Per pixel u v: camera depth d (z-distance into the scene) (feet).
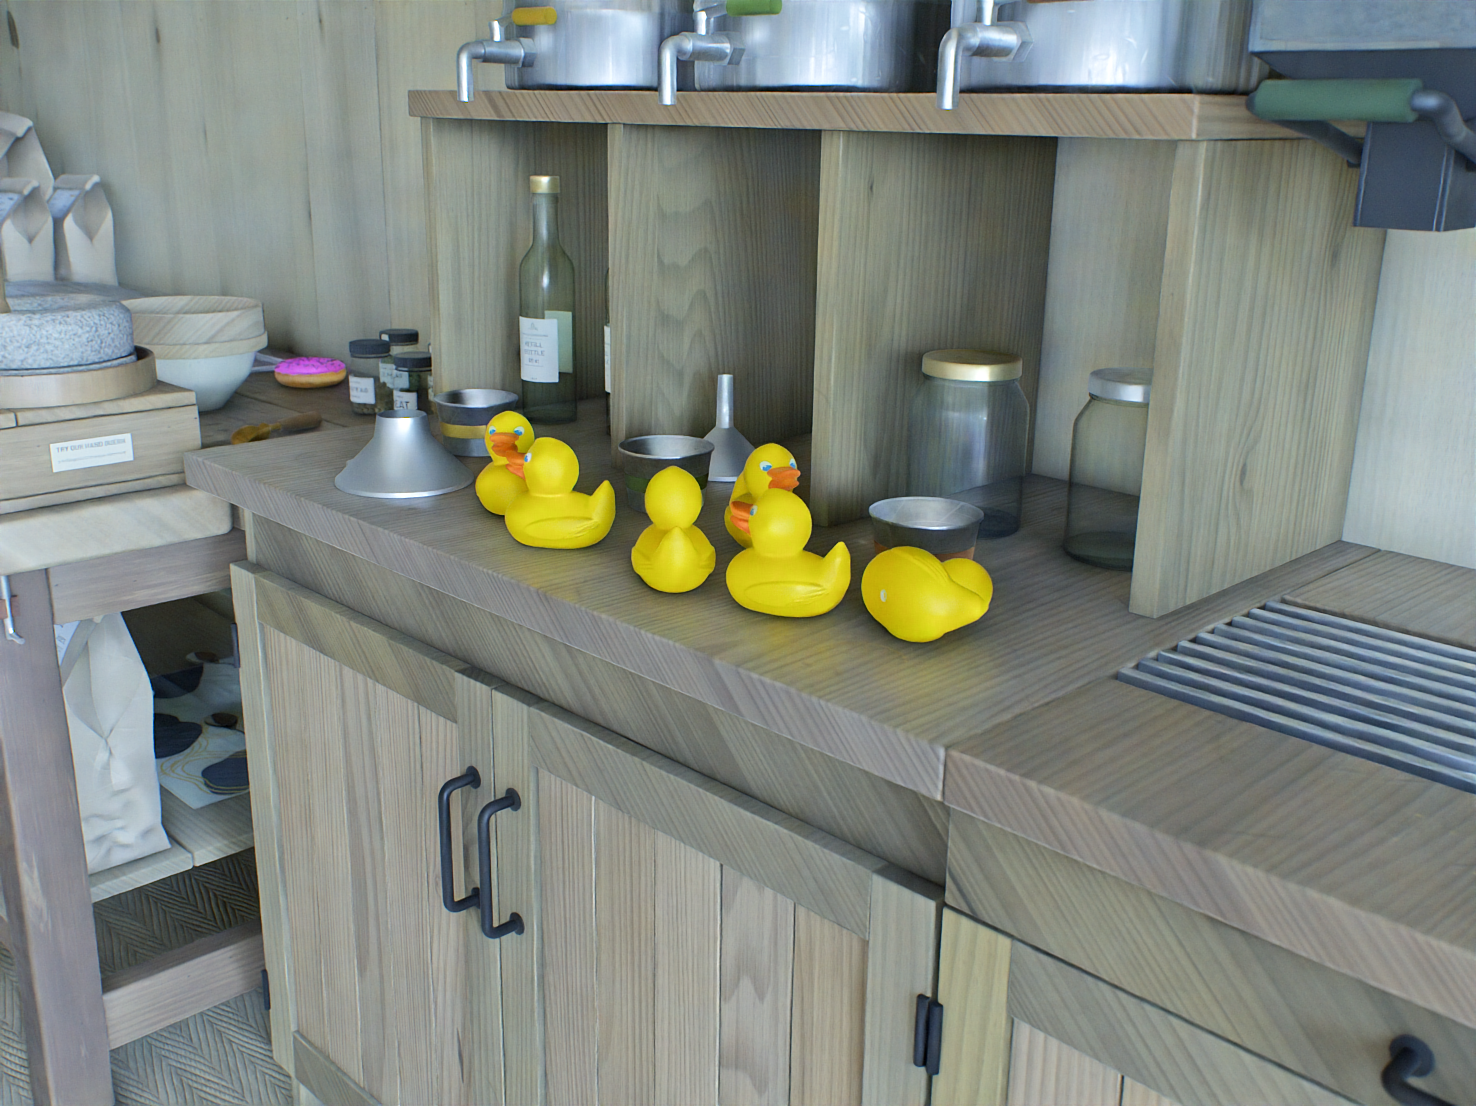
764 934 3.469
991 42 3.386
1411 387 3.931
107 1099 5.880
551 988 4.204
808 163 5.060
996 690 3.023
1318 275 3.662
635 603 3.516
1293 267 3.558
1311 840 2.422
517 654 4.079
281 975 5.528
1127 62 3.404
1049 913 2.802
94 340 5.177
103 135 9.589
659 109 4.259
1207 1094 2.626
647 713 3.705
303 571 4.910
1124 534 4.155
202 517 5.399
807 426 5.358
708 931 3.620
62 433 5.089
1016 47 3.451
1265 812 2.515
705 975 3.664
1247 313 3.446
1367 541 4.098
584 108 4.496
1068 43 3.429
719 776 3.548
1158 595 3.449
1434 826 2.477
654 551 3.521
